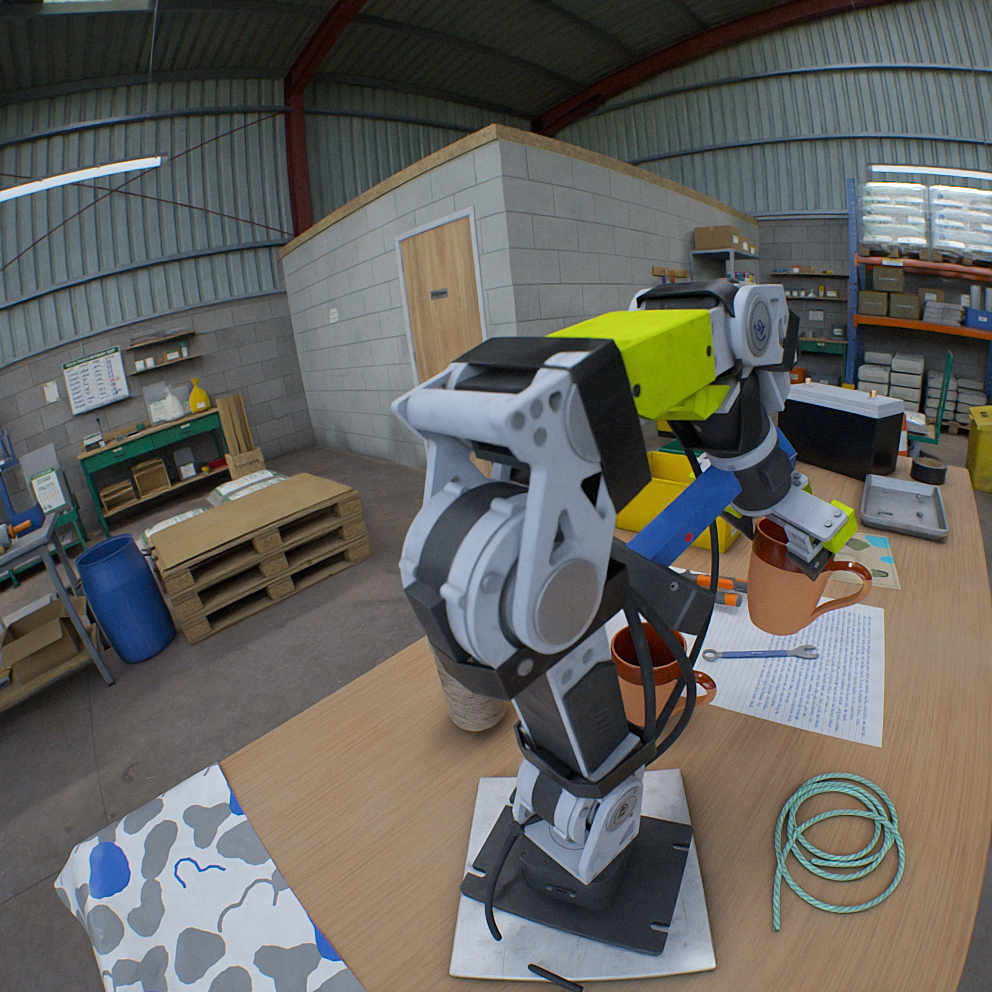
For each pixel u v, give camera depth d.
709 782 0.451
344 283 4.232
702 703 0.483
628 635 0.548
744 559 0.855
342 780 0.480
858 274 4.857
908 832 0.344
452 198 2.964
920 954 0.232
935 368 5.186
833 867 0.336
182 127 3.550
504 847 0.341
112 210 3.373
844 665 0.574
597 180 3.299
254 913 0.320
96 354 3.590
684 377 0.225
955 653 0.548
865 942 0.262
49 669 1.576
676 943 0.297
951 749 0.414
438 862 0.391
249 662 1.979
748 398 0.304
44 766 1.238
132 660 1.929
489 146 2.591
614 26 4.891
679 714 0.544
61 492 3.221
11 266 2.620
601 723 0.256
